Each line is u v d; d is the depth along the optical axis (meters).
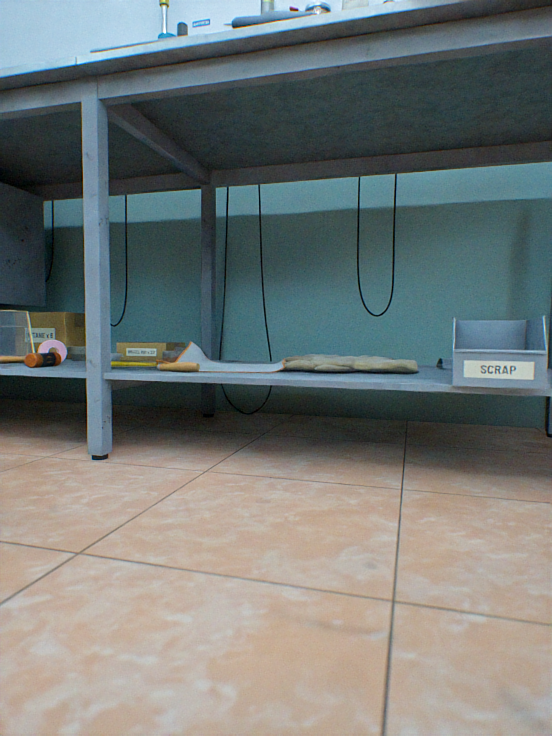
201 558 0.619
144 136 1.229
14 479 0.945
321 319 1.710
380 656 0.432
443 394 1.616
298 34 0.888
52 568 0.588
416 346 1.629
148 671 0.410
